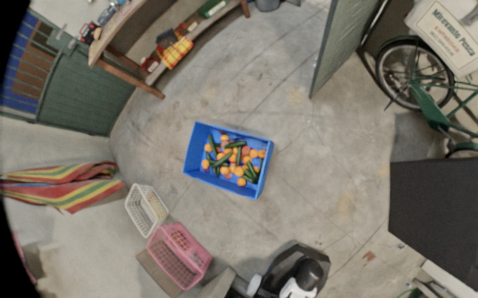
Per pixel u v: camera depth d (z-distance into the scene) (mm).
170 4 900
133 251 694
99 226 543
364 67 1251
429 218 622
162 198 1092
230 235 1060
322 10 1357
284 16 1339
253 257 1034
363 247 1040
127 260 583
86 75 577
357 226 1068
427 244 582
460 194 442
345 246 1045
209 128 1163
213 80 1237
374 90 1220
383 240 1043
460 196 440
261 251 1043
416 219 731
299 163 1139
